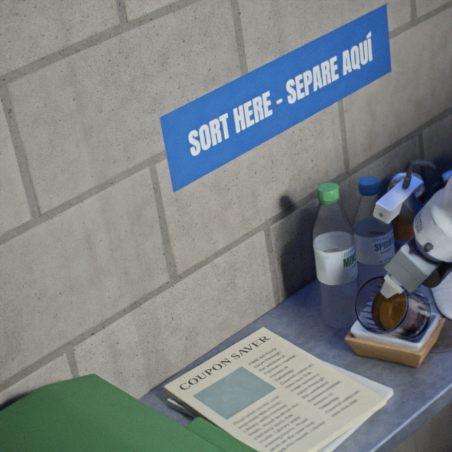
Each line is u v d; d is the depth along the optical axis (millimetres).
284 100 1735
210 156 1657
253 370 1674
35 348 1532
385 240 1765
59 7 1407
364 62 1843
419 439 2305
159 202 1619
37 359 1539
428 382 1628
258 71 1678
